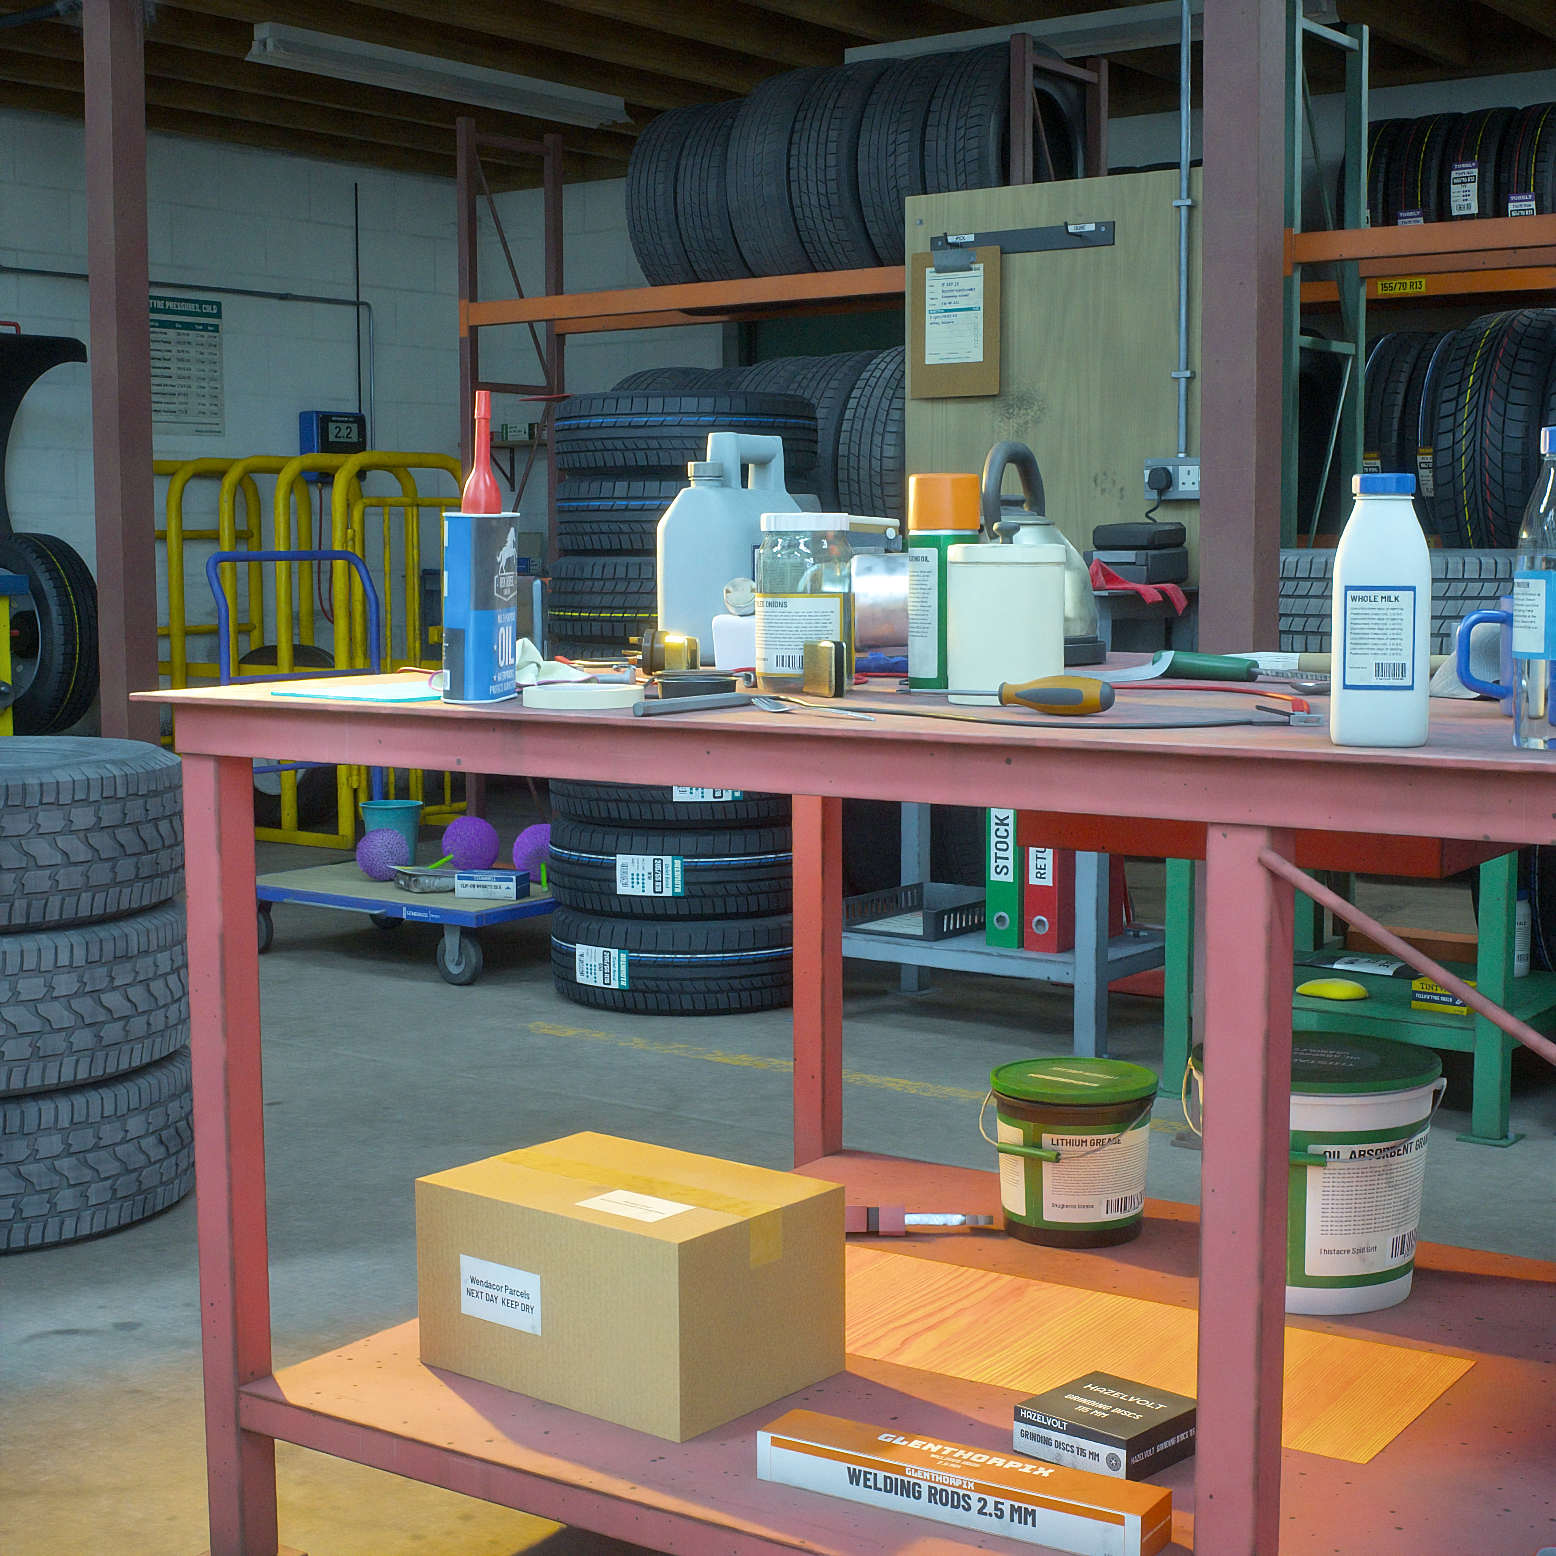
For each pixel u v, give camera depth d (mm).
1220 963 1698
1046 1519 1941
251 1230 2329
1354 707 1623
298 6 6677
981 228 5187
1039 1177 2768
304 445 9144
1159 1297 2589
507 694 2138
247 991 2309
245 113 8084
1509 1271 2666
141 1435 2726
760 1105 4328
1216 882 1694
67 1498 2542
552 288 6707
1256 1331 1707
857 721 1872
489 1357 2328
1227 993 1697
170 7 6814
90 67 5513
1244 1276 1708
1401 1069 2540
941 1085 4479
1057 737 1717
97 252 5551
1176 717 1900
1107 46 6628
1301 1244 2512
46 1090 3423
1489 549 4448
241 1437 2332
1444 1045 4061
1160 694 2178
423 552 9742
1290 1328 2480
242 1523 2339
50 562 7175
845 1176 3092
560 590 5173
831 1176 3092
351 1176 3850
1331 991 4272
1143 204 4948
